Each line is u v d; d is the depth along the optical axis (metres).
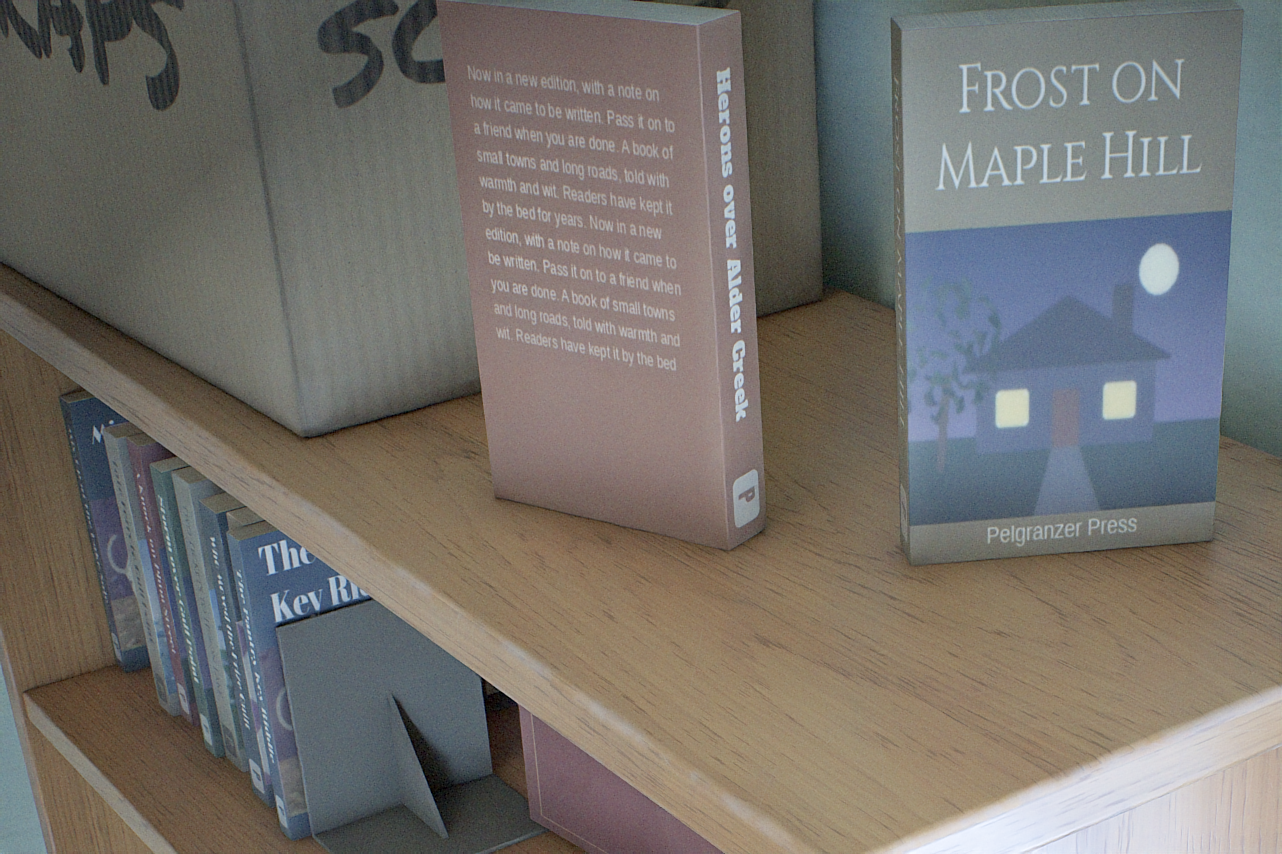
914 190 0.705
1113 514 0.769
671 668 0.709
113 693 1.384
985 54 0.687
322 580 1.169
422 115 0.870
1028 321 0.731
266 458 0.879
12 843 2.005
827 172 1.067
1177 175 0.713
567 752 1.172
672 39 0.703
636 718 0.681
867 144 1.035
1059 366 0.740
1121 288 0.729
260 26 0.817
